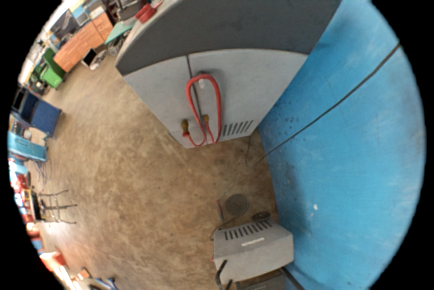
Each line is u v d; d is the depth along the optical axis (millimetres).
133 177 1014
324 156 421
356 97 212
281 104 683
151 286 682
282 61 271
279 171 873
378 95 125
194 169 1048
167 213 948
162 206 962
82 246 687
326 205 403
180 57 221
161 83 278
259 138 1121
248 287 569
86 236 761
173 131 588
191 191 1003
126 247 815
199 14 134
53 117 924
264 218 806
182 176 1032
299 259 556
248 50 234
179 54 211
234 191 1008
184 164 1057
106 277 594
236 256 478
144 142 1097
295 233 663
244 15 144
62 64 1120
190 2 108
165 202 972
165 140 1105
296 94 524
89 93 1286
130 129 1129
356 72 177
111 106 1204
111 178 999
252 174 1043
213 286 741
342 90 261
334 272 205
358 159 242
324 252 340
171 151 1082
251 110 553
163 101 352
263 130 1032
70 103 1267
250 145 1104
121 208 930
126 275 686
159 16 118
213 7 124
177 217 943
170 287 707
